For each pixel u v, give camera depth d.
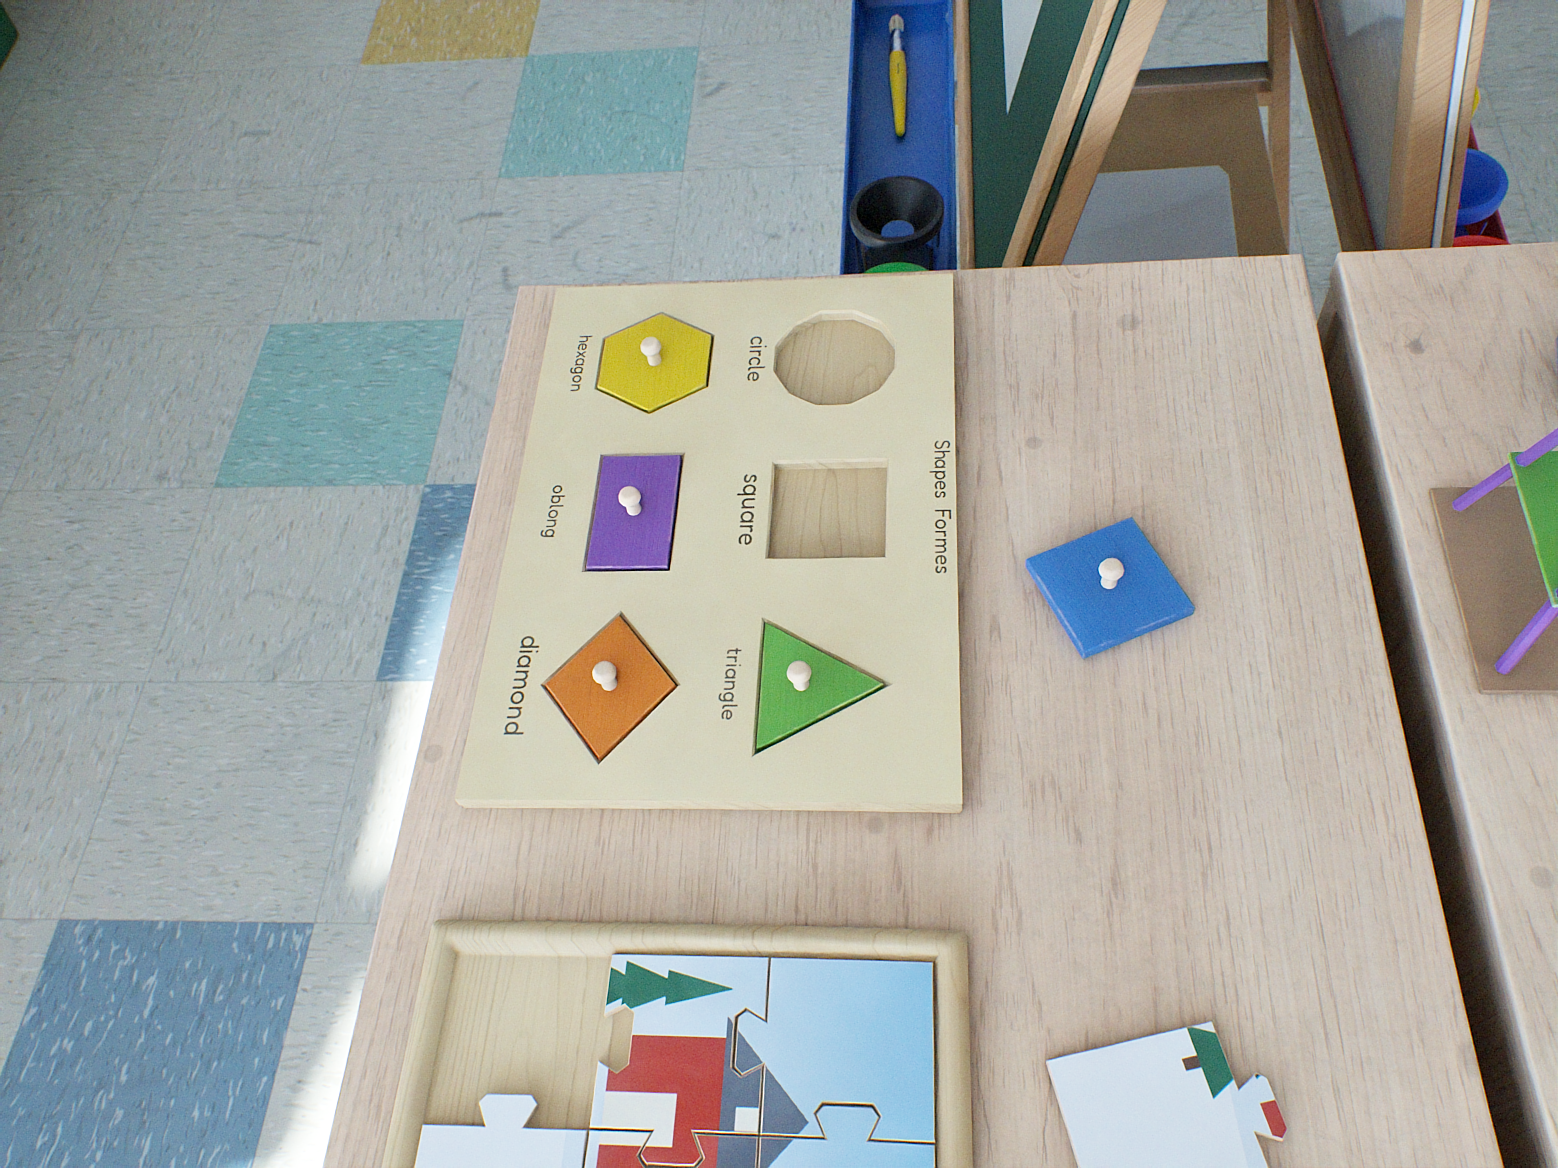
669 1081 0.476
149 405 1.937
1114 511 0.594
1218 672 0.546
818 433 0.624
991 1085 0.471
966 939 0.493
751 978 0.492
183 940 1.489
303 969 1.456
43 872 1.553
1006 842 0.517
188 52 2.390
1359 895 0.492
